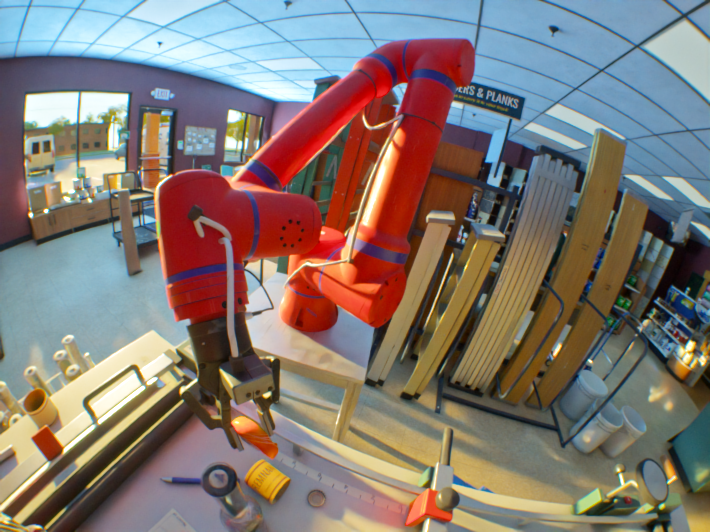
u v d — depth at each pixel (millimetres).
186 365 456
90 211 2781
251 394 210
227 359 274
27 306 1210
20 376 752
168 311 1866
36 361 914
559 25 978
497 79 2372
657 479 174
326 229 756
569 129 2827
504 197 5143
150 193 2539
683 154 1296
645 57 678
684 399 1805
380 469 401
